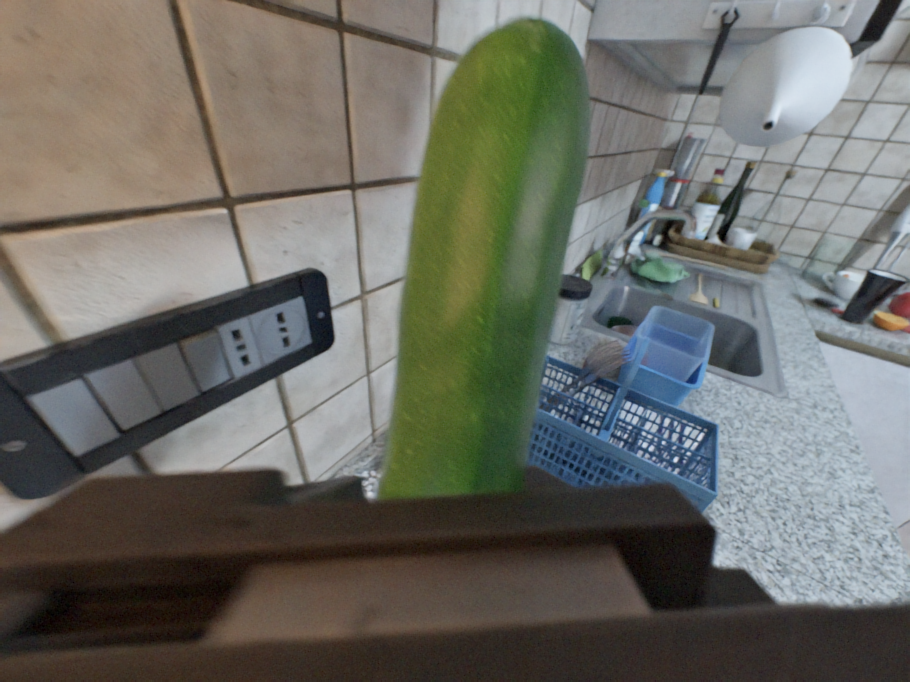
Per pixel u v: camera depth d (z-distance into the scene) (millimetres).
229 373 258
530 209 86
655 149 1474
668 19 492
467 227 85
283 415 330
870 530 469
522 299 85
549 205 89
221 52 193
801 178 1340
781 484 519
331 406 381
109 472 226
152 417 226
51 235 167
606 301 1054
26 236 162
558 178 90
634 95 896
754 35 455
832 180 1298
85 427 196
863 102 1186
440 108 97
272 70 216
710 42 496
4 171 149
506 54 91
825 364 820
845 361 1056
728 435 595
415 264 91
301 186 260
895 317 1015
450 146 90
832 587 404
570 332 770
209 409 254
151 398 221
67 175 164
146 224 195
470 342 81
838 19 411
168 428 235
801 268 1451
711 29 474
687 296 1102
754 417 640
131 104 173
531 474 92
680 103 1442
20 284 167
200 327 228
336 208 292
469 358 81
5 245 158
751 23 449
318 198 275
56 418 186
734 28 460
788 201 1387
